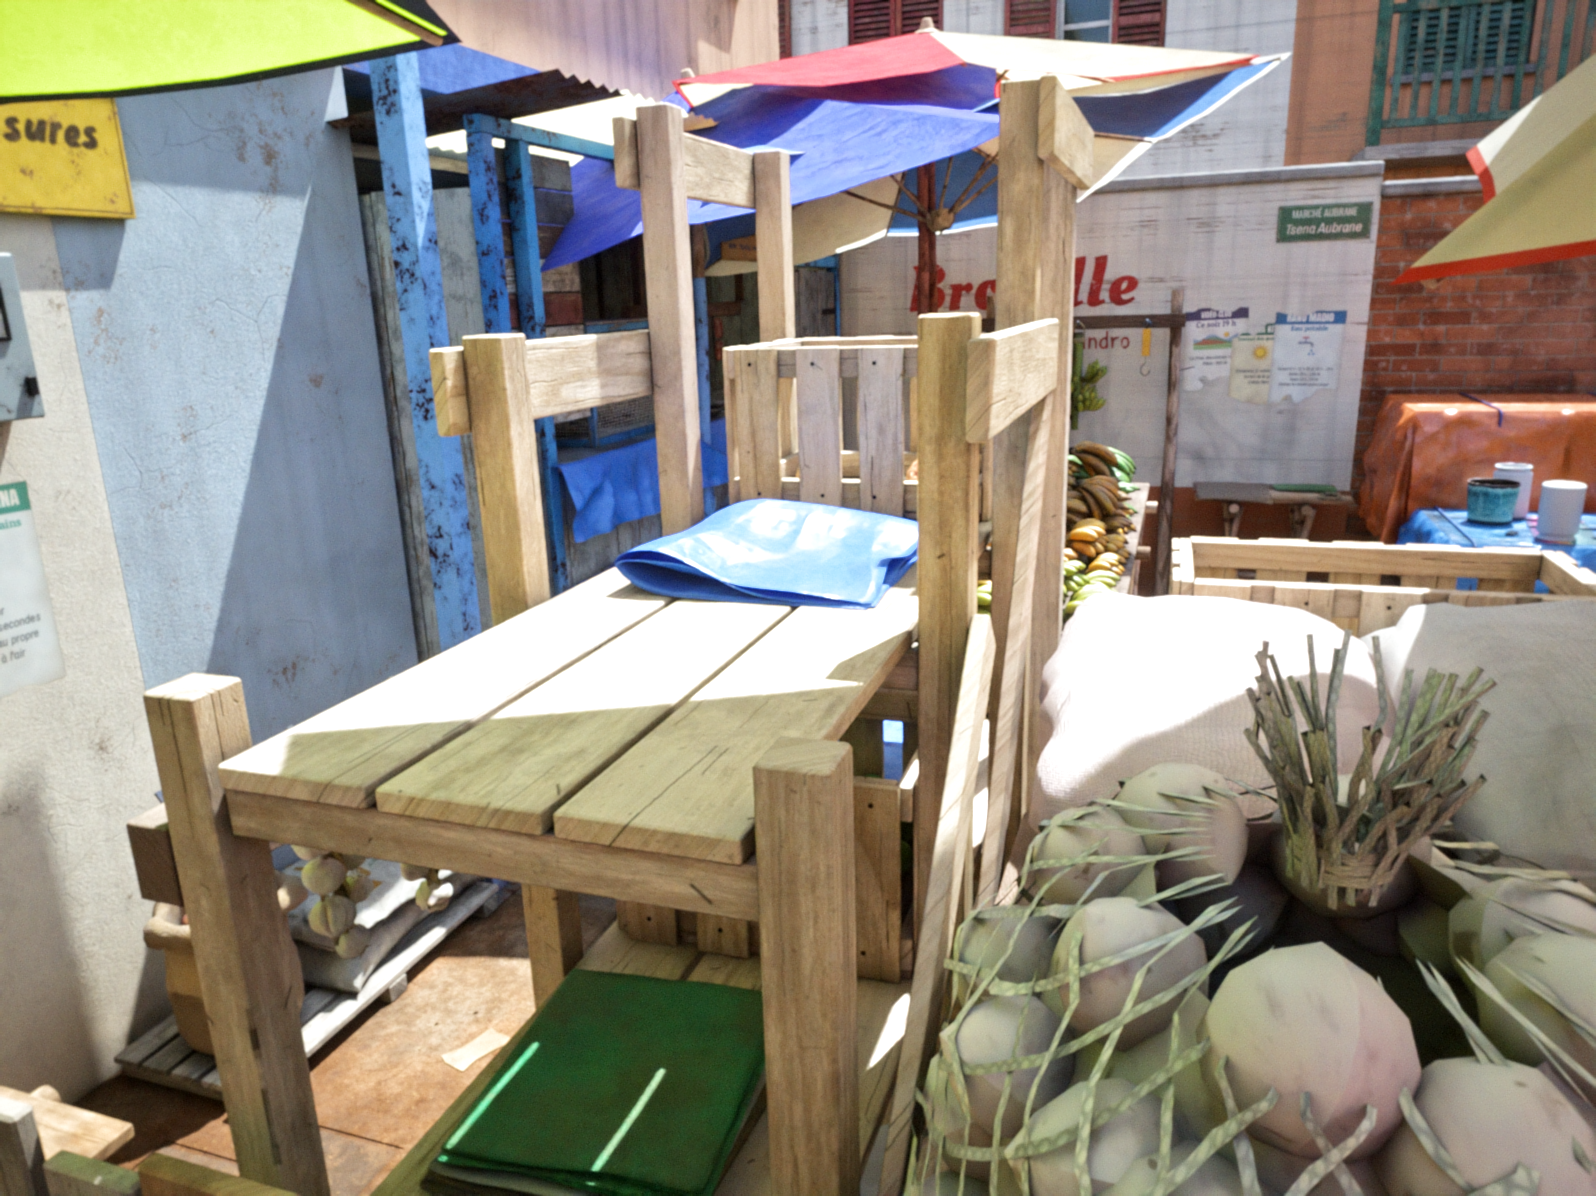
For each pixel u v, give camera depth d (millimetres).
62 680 2564
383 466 3555
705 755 805
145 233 2698
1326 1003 229
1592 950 248
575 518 3683
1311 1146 228
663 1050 1117
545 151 4073
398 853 792
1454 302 5564
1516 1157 209
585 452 3964
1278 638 1161
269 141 3040
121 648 2703
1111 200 5966
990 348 957
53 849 2568
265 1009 892
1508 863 868
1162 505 6137
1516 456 4874
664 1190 948
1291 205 5690
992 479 1583
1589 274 5348
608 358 1462
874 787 1232
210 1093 2651
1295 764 270
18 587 2450
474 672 1005
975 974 341
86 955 2664
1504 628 1197
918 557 1056
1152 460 6250
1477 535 4410
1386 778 262
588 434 4253
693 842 691
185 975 2594
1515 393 5580
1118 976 276
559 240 3737
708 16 5668
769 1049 712
